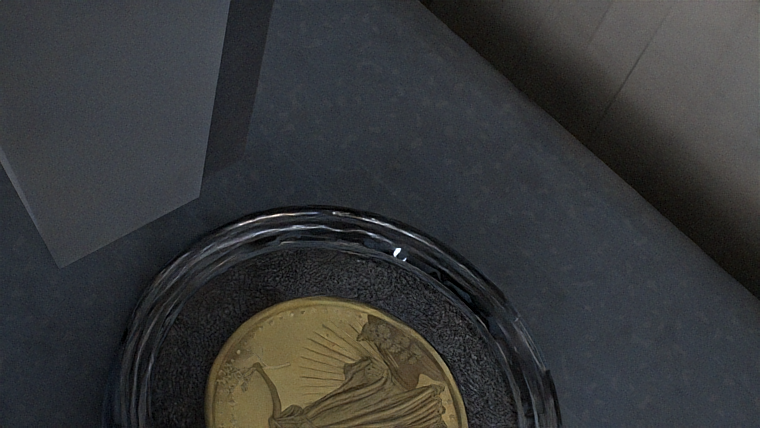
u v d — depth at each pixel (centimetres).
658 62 20.0
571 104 21.2
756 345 18.3
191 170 5.8
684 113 20.2
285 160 17.9
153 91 5.0
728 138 20.0
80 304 16.6
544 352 17.7
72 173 5.3
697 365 18.1
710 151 20.3
